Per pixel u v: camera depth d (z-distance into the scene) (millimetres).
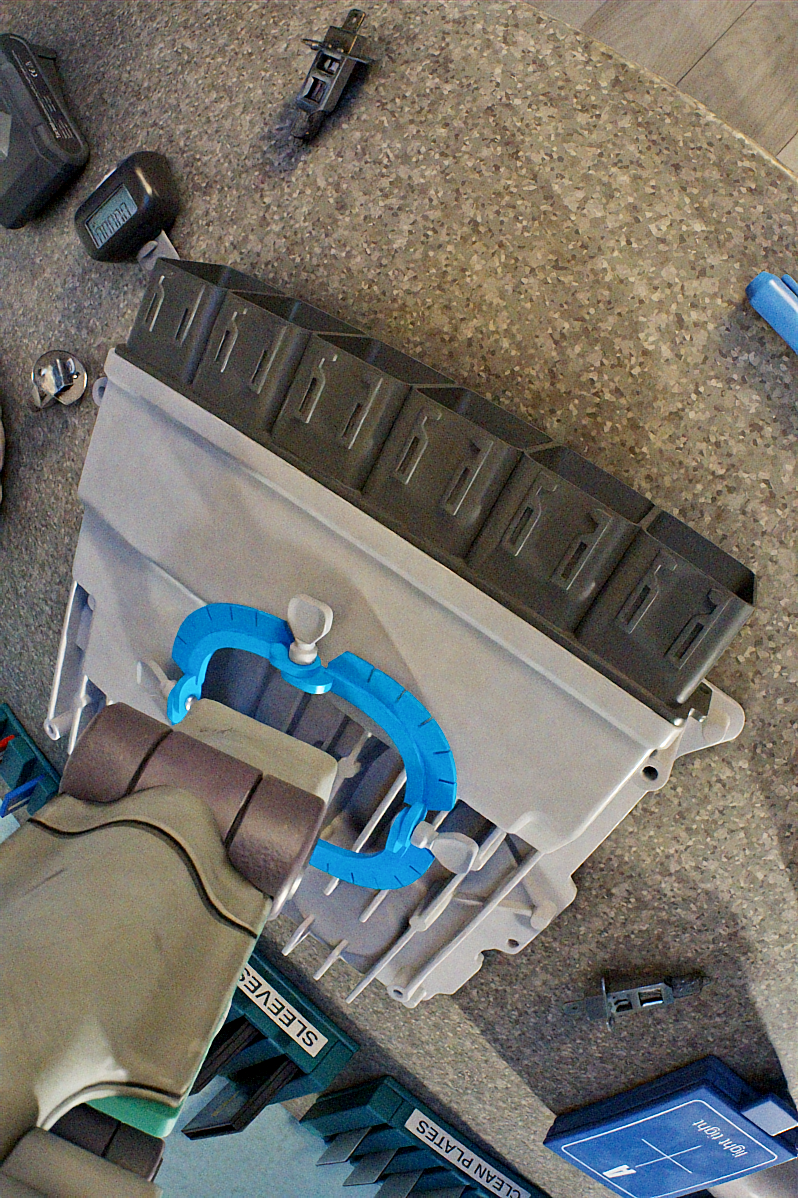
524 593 167
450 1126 304
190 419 195
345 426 175
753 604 146
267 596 202
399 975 262
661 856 214
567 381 188
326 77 177
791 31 681
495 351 195
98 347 264
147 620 237
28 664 346
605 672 161
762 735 189
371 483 178
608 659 162
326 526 187
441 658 182
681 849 210
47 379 258
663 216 161
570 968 243
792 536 171
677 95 147
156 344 196
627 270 171
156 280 189
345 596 190
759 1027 212
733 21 718
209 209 223
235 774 73
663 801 209
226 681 257
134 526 220
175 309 190
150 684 230
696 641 150
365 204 198
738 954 209
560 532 159
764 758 190
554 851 222
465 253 190
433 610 179
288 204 209
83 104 234
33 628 335
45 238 263
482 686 179
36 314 277
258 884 68
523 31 157
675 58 789
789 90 728
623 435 186
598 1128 238
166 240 229
